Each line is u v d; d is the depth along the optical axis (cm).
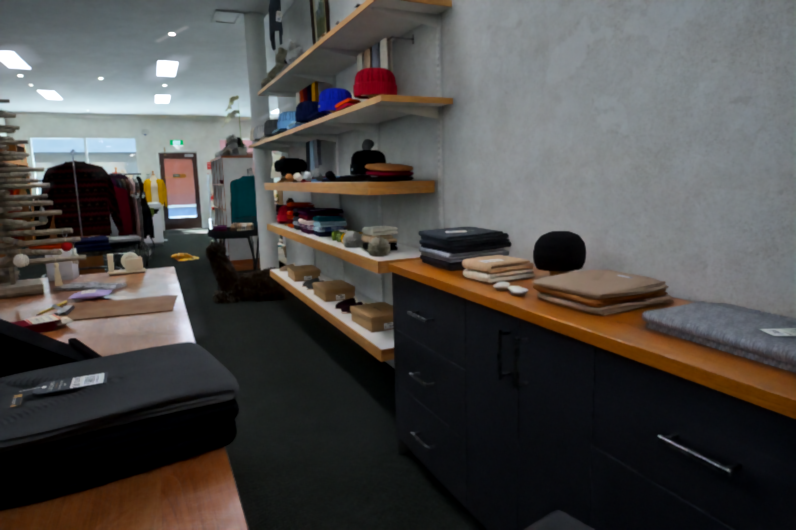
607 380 124.3
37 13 548.0
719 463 96.6
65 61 762.8
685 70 148.9
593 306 138.5
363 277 397.7
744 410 95.2
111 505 61.8
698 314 121.7
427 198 294.6
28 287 182.3
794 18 123.2
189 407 71.3
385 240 277.7
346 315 339.7
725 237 142.6
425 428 216.3
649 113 160.7
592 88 180.1
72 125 1317.2
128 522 58.6
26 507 61.8
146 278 209.2
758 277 135.7
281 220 477.4
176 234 1310.4
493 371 167.5
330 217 379.9
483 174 243.3
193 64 803.2
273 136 453.5
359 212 393.5
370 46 325.6
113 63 783.1
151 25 599.7
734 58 136.4
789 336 104.2
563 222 198.5
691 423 105.1
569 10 186.6
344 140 409.6
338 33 294.6
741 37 134.3
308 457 244.0
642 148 164.0
